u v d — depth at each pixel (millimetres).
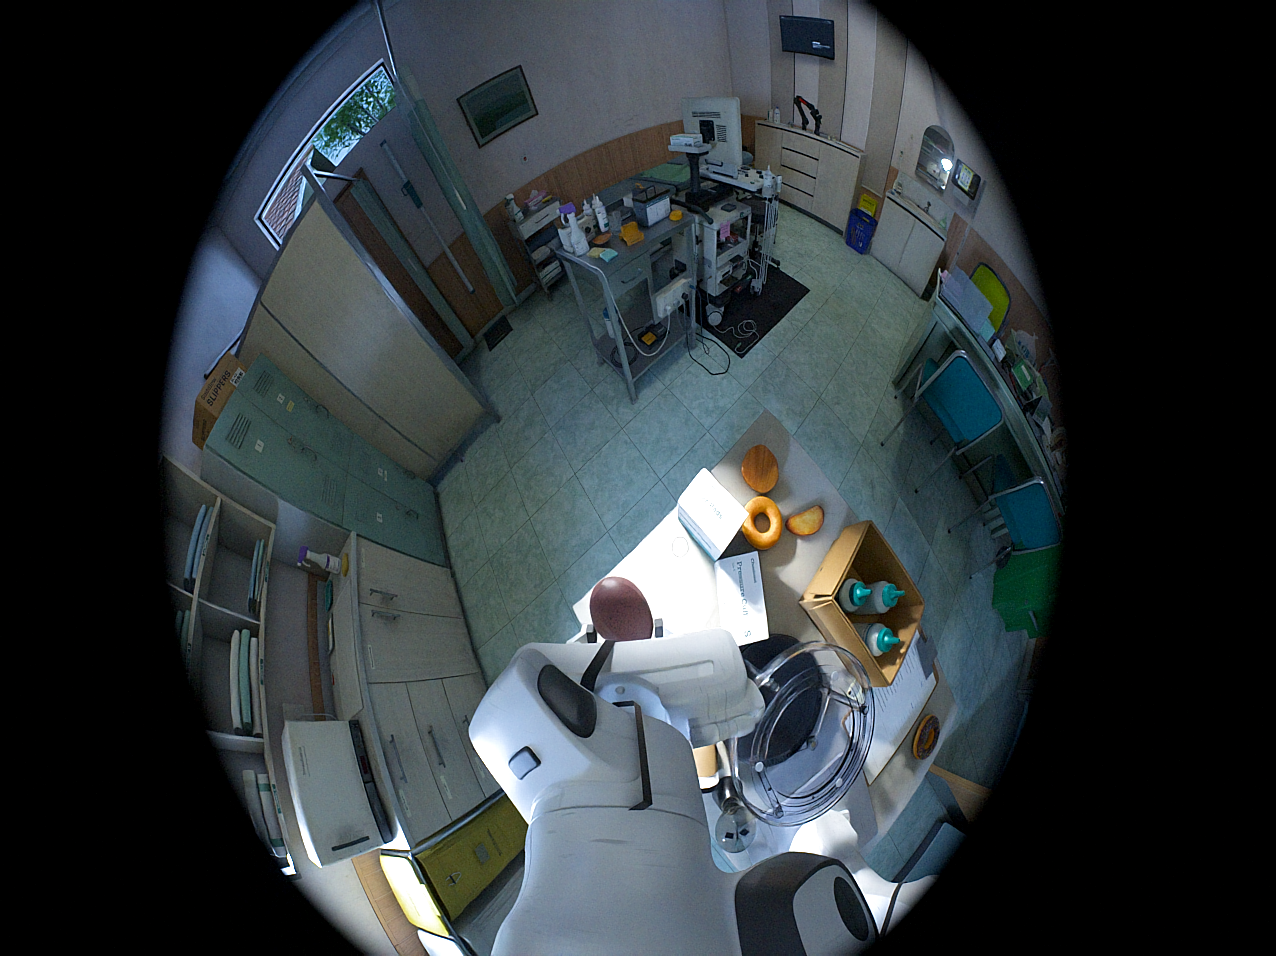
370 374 1089
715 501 470
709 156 1003
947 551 677
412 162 1059
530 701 82
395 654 780
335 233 527
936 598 644
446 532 1777
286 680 346
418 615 1047
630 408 1677
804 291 1646
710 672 154
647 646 193
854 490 1075
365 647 648
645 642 198
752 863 231
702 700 131
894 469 1000
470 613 1478
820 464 1195
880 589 297
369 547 930
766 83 1298
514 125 1344
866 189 1284
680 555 563
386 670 689
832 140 1158
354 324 866
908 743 193
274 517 476
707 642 183
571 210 897
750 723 114
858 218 1400
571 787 70
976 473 587
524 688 84
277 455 502
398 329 1088
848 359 1334
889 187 992
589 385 1851
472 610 1482
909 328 1208
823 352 1415
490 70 858
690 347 1723
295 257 404
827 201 1696
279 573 526
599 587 243
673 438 1517
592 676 148
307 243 427
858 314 1424
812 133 1301
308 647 544
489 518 1694
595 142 1834
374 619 766
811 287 1650
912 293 1290
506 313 2635
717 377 1581
